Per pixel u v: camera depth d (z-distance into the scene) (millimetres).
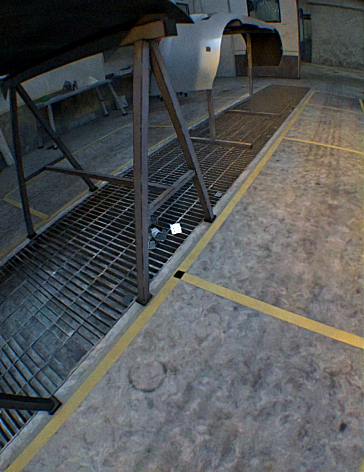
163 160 1692
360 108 2400
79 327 783
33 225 1305
